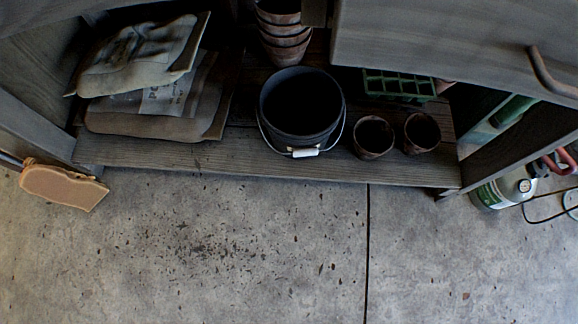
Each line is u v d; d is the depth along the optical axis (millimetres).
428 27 168
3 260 807
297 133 757
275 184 919
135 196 906
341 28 182
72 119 877
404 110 795
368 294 804
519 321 745
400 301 794
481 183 653
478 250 837
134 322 767
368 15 167
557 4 117
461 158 947
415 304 789
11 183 921
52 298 774
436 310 779
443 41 178
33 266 809
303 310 791
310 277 824
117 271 820
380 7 159
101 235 859
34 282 789
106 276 813
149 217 882
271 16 592
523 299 770
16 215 874
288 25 626
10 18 193
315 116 772
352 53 206
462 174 722
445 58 195
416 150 676
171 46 638
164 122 682
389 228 870
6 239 838
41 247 835
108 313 772
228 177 928
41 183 624
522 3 127
